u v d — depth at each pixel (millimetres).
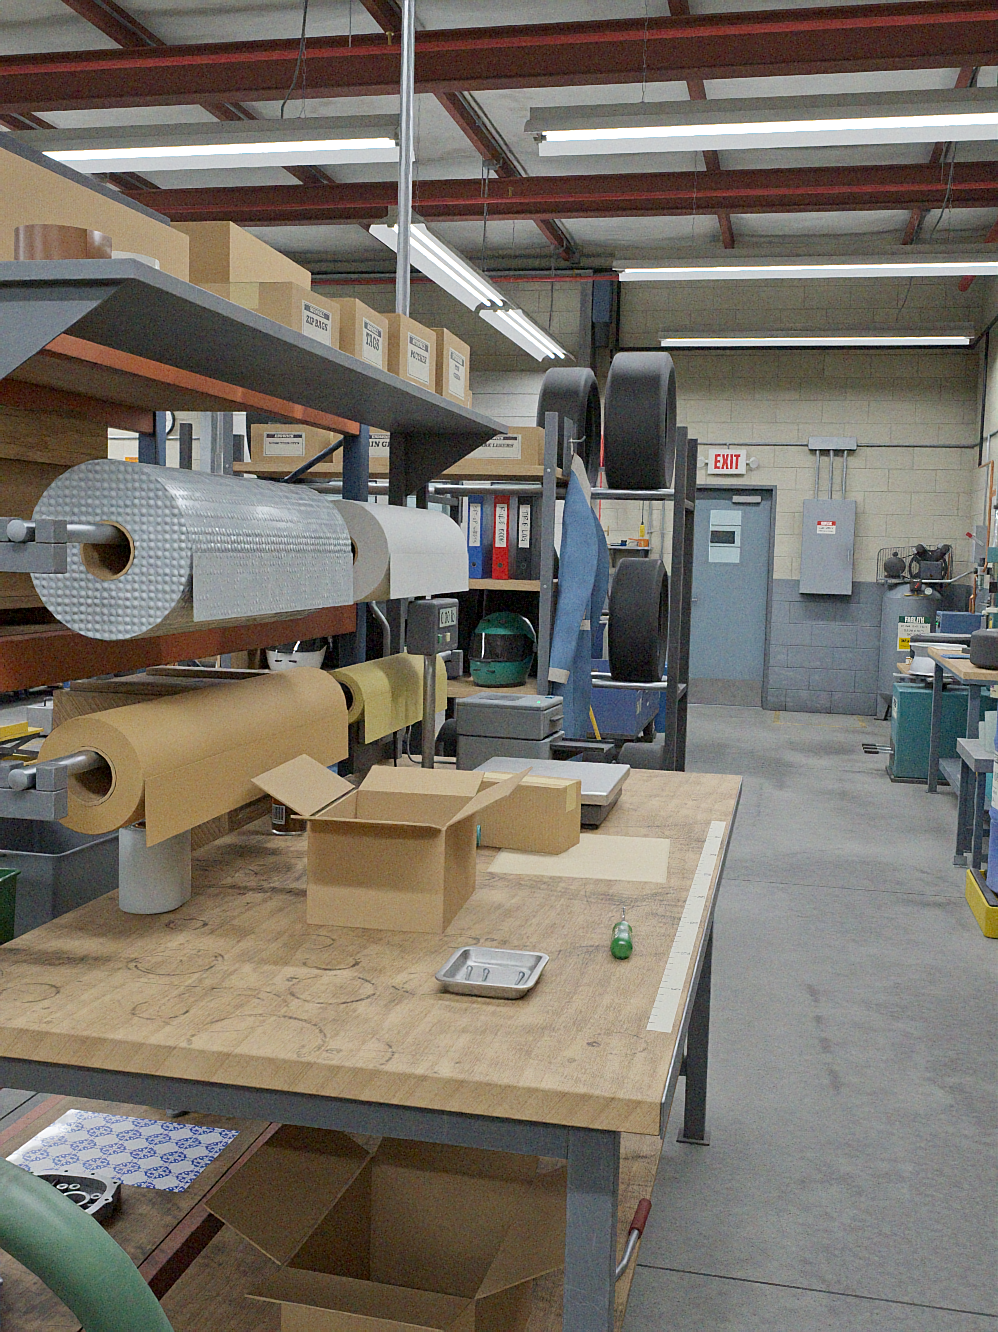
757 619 12392
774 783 8391
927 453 11826
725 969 4615
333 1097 1453
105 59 7390
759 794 7993
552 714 3135
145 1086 1503
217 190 10167
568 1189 1398
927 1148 3258
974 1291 2627
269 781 1925
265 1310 2117
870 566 12009
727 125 5401
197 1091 1489
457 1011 1554
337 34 7324
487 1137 1418
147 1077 1501
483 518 4662
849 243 11828
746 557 12369
